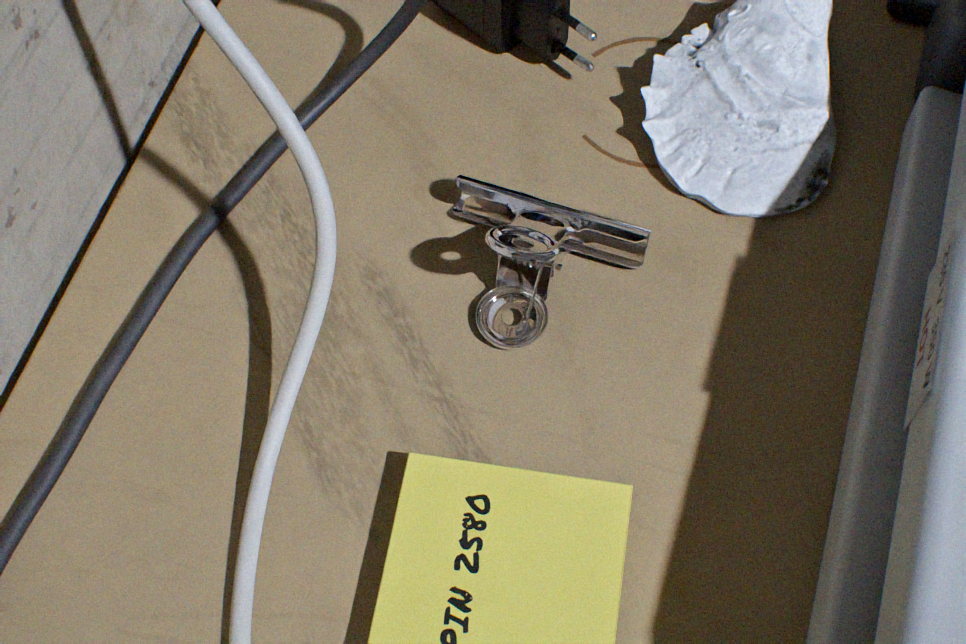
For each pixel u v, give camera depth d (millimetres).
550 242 431
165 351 449
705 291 459
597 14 531
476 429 431
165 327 455
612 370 443
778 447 426
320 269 410
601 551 396
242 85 514
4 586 405
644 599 400
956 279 374
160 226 478
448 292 460
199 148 497
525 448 427
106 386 437
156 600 402
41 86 433
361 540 411
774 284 460
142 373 445
